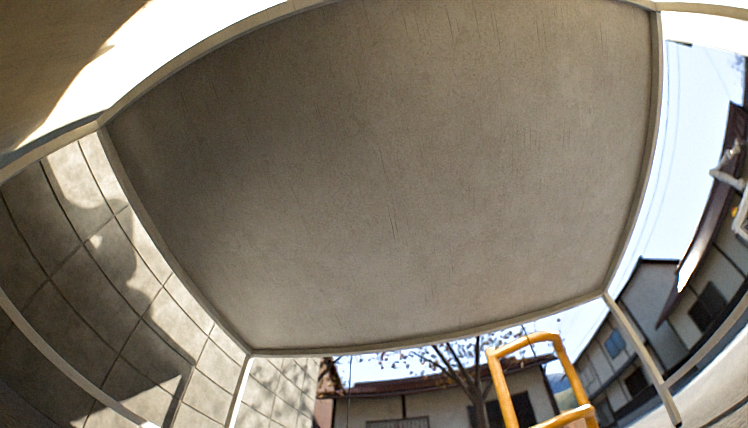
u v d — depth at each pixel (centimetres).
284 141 61.4
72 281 49.3
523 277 87.8
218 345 120.6
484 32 46.7
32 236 35.0
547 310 98.5
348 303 93.5
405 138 61.4
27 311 28.0
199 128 58.2
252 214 72.9
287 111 57.4
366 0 43.8
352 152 63.3
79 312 49.1
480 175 66.3
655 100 46.5
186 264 85.0
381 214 73.0
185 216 73.2
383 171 66.1
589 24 41.0
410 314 97.3
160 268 95.5
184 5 39.3
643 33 37.5
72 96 40.3
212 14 52.8
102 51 33.5
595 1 36.8
